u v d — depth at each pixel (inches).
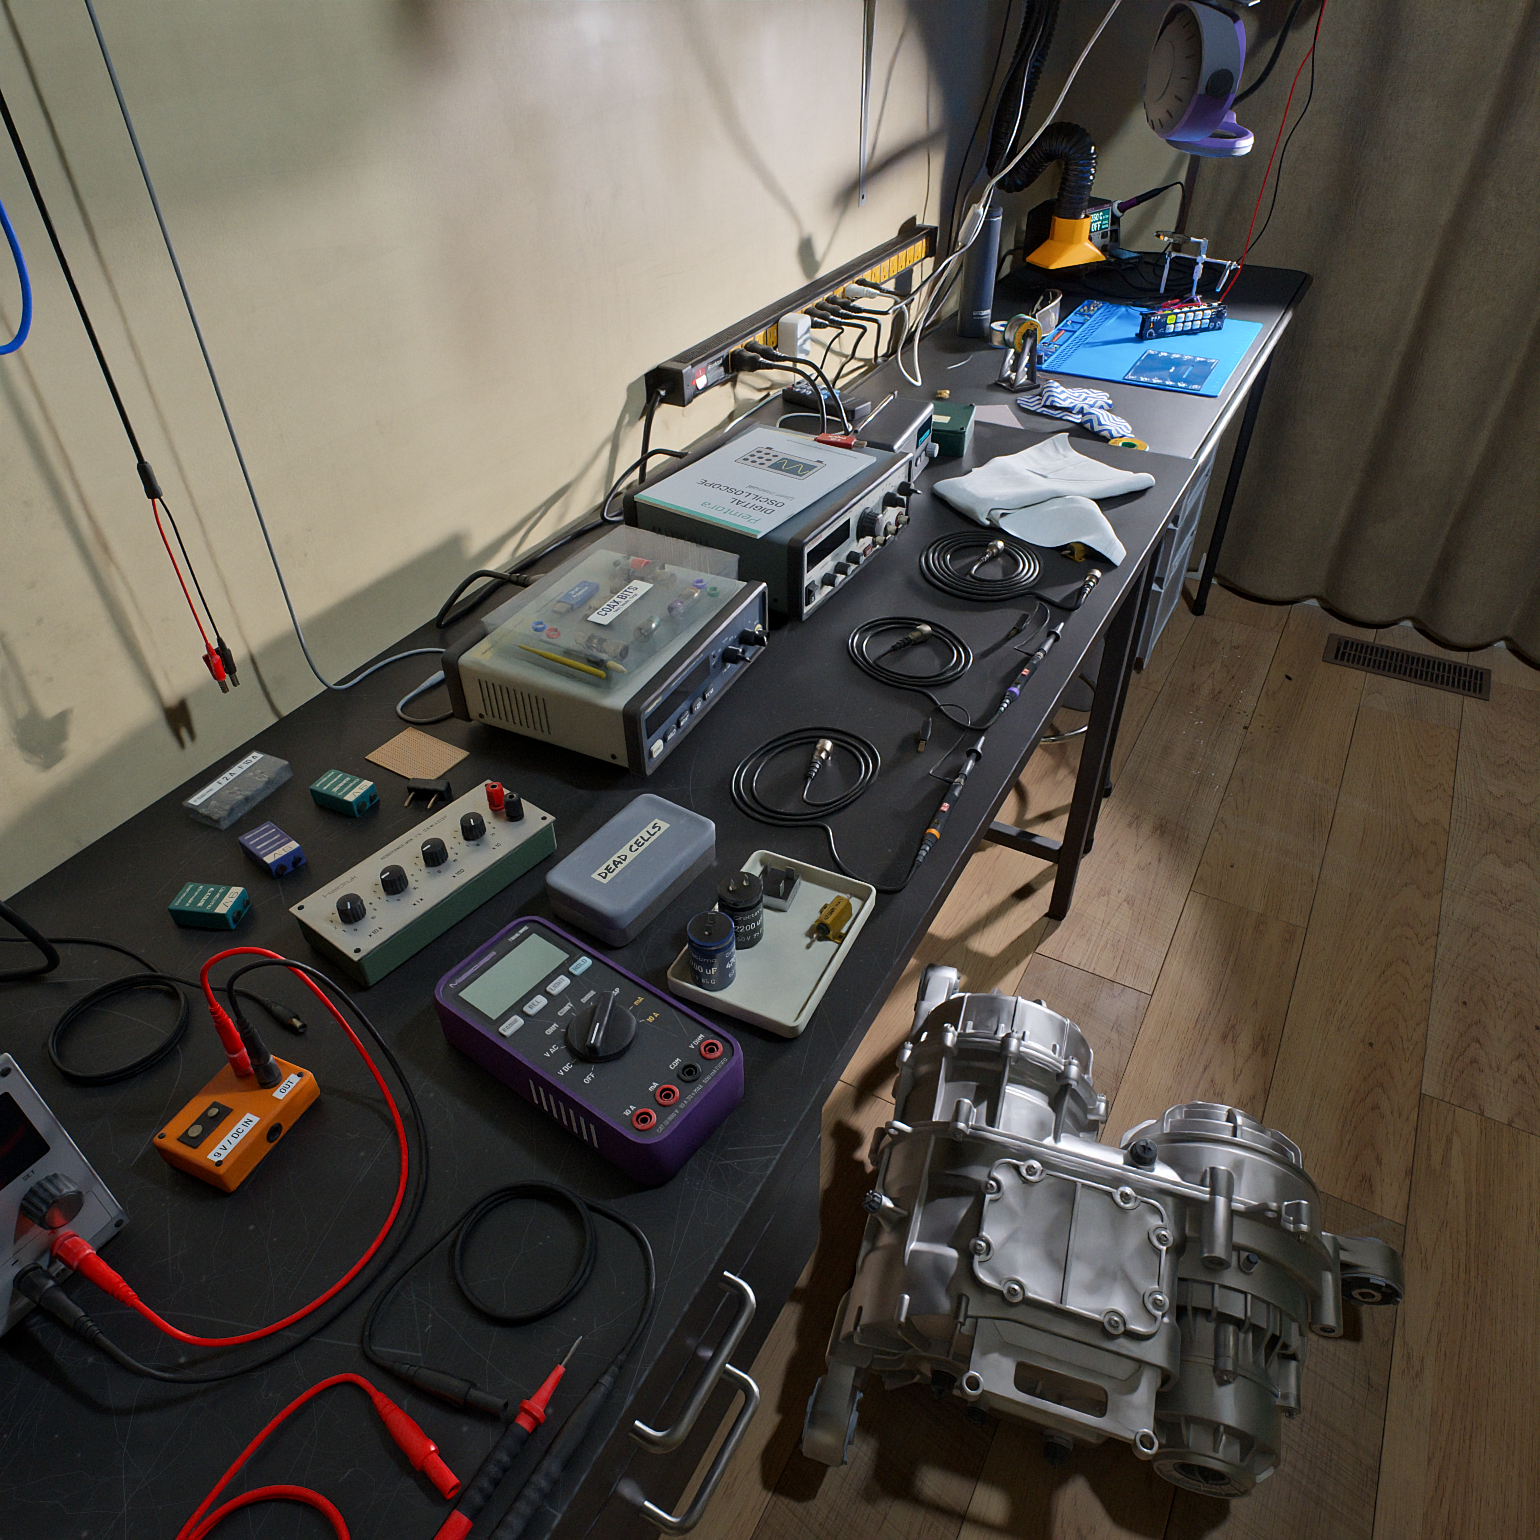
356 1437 19.89
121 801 33.72
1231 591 105.89
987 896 74.24
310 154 32.83
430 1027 27.10
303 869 31.58
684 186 49.36
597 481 50.22
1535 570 92.61
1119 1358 42.26
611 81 43.22
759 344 55.27
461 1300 21.81
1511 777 83.39
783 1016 27.03
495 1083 25.79
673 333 52.01
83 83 26.94
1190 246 91.20
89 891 30.99
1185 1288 45.18
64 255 25.91
